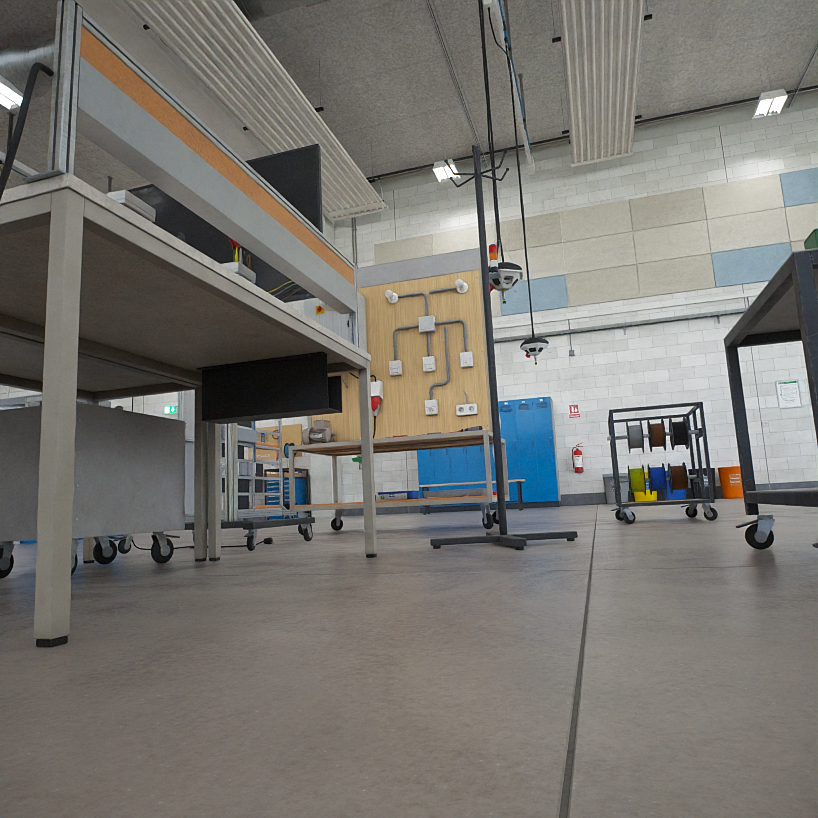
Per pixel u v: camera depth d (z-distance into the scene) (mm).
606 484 9934
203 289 1382
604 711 520
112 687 664
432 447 4680
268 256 1729
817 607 897
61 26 1050
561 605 1037
